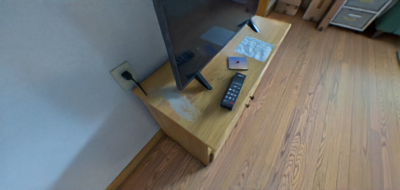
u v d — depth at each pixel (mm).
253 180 842
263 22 887
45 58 331
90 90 452
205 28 451
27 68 314
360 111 1106
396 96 1185
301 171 866
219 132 459
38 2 285
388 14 1487
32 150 394
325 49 1587
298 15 2087
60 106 402
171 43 352
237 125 1056
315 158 908
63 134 444
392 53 1522
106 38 421
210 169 882
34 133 380
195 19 387
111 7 396
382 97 1182
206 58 558
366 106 1133
